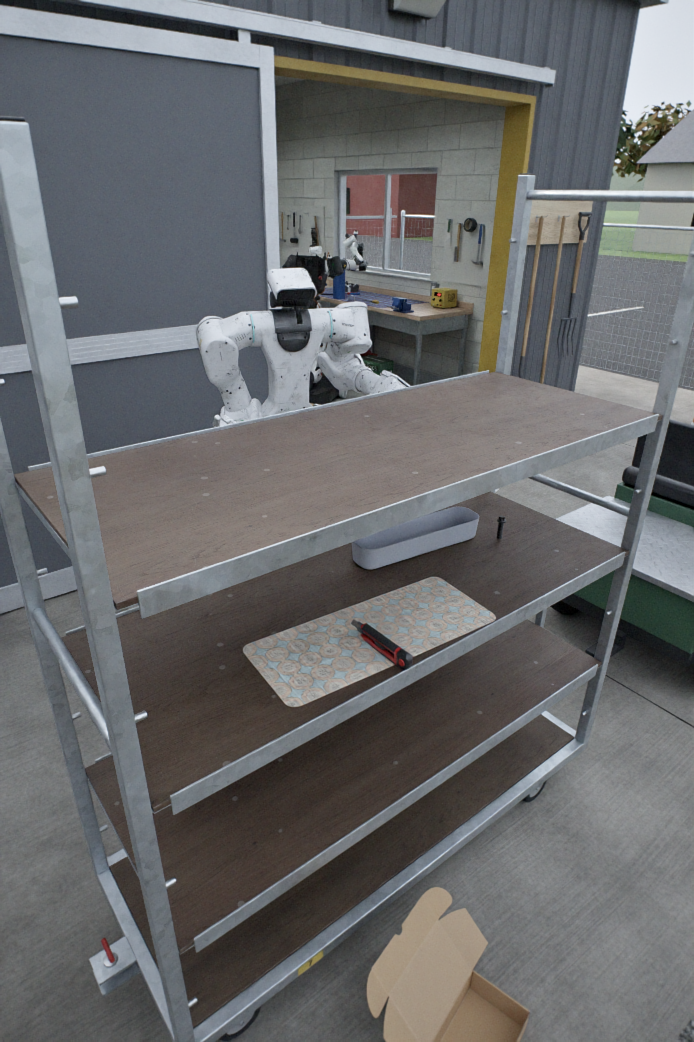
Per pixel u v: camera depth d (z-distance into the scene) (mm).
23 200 623
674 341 1554
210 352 1853
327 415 1600
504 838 2061
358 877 1722
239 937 1577
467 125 5555
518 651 2046
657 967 1713
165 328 3104
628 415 1630
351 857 1775
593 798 2202
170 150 2829
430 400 1728
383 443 1423
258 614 1525
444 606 1561
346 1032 1572
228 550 987
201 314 3199
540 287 4863
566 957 1735
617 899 1881
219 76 2839
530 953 1744
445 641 1438
